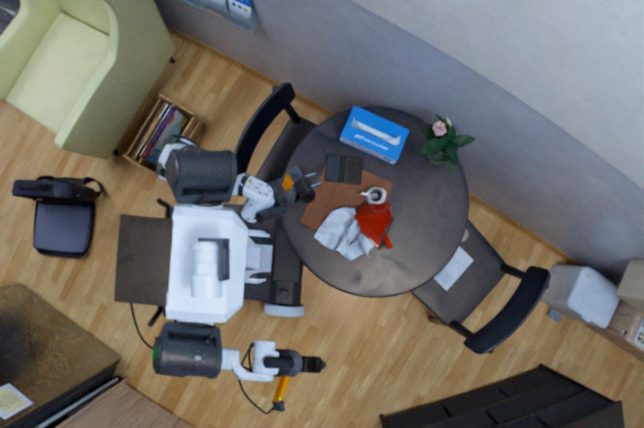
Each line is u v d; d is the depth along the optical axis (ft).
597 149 3.677
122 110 6.838
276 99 5.436
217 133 7.822
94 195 7.355
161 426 6.544
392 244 5.314
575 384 6.311
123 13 5.388
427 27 3.556
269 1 4.691
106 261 7.643
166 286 3.190
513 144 4.762
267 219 4.319
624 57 2.431
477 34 3.243
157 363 3.084
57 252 7.525
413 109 5.501
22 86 6.369
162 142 7.085
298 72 6.504
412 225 5.332
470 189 7.269
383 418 7.322
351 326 7.640
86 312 7.574
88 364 6.417
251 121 5.253
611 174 3.950
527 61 3.175
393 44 4.214
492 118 4.493
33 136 7.772
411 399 7.567
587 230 5.730
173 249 3.215
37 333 6.203
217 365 3.266
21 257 7.615
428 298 6.228
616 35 2.310
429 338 7.644
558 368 7.634
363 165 5.370
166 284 3.191
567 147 4.058
